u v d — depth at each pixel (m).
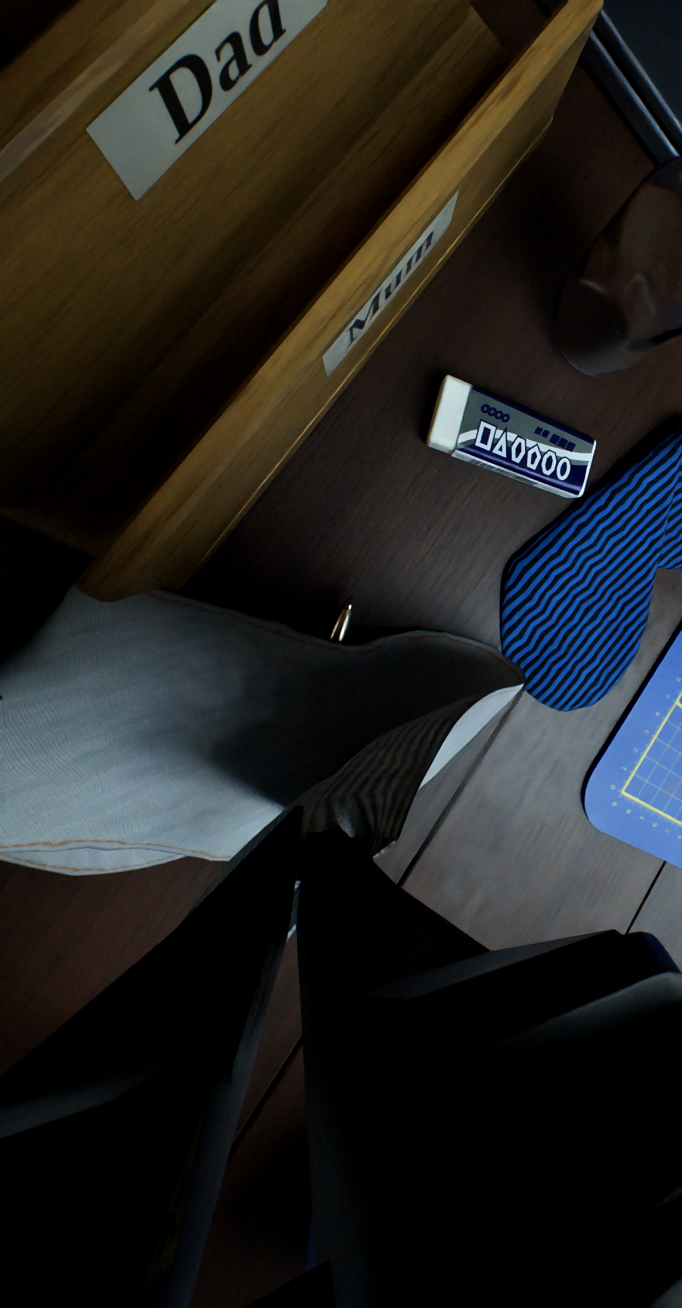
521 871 0.200
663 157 0.181
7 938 0.127
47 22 0.086
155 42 0.068
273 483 0.142
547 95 0.130
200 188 0.093
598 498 0.186
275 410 0.101
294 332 0.098
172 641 0.128
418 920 0.065
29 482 0.105
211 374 0.125
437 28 0.130
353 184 0.134
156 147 0.078
